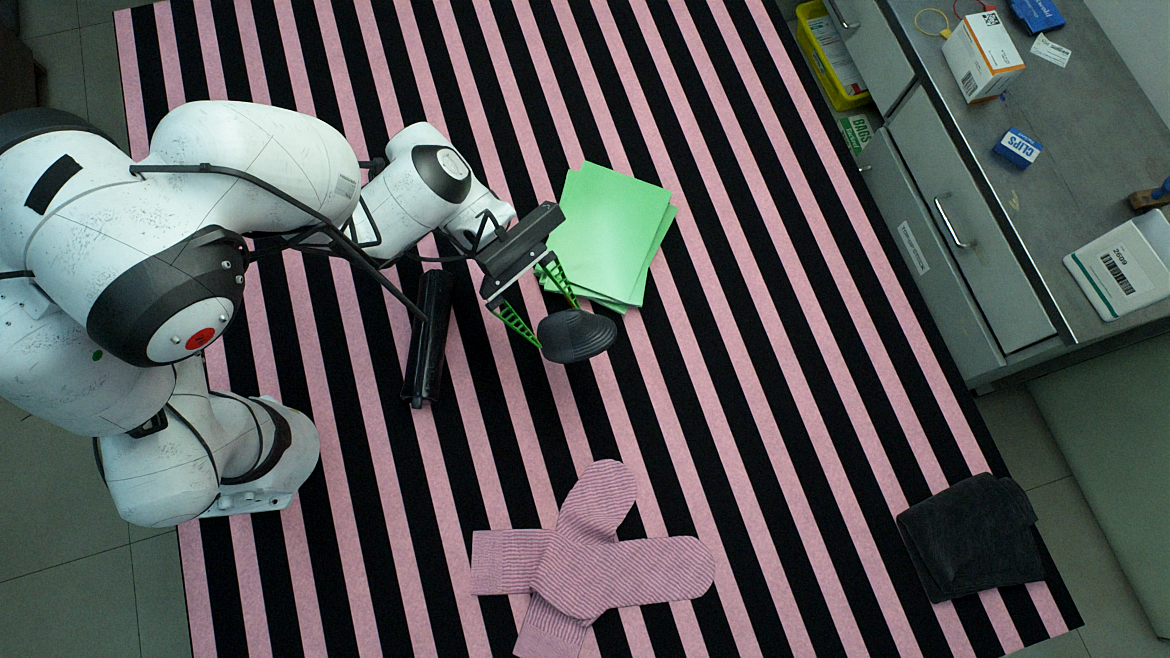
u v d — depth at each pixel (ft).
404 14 4.450
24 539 5.987
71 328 1.663
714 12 4.515
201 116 1.653
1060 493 6.323
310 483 3.502
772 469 3.579
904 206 4.761
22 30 7.679
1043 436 6.489
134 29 4.364
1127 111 4.137
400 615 3.316
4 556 5.940
